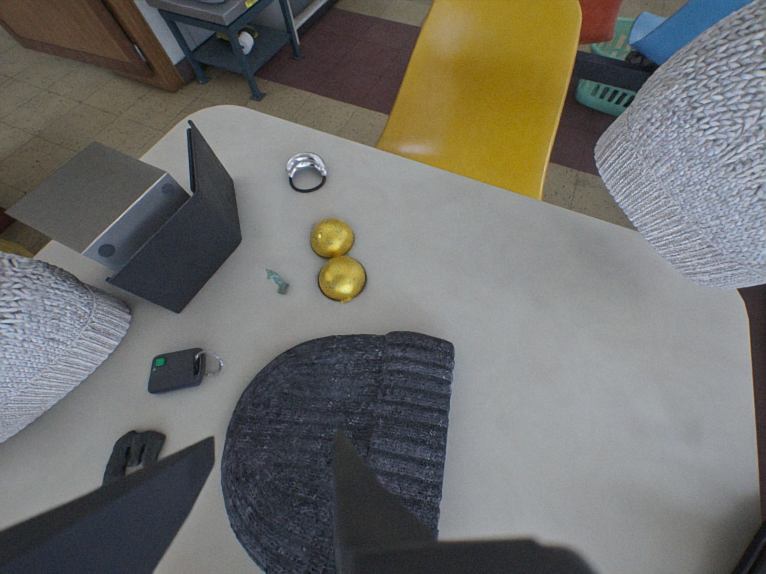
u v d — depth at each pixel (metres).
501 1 0.493
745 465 0.248
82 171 0.263
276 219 0.361
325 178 0.381
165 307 0.291
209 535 0.232
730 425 0.261
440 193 0.376
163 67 1.544
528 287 0.320
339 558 0.059
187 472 0.082
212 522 0.236
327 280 0.303
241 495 0.229
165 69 1.557
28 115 1.575
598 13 0.880
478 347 0.293
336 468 0.073
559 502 0.239
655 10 1.960
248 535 0.218
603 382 0.278
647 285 0.319
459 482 0.246
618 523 0.233
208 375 0.281
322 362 0.271
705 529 0.231
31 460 0.255
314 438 0.245
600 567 0.222
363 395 0.256
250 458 0.240
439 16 0.528
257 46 1.605
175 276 0.286
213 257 0.318
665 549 0.226
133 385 0.281
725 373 0.280
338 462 0.076
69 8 1.332
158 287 0.274
